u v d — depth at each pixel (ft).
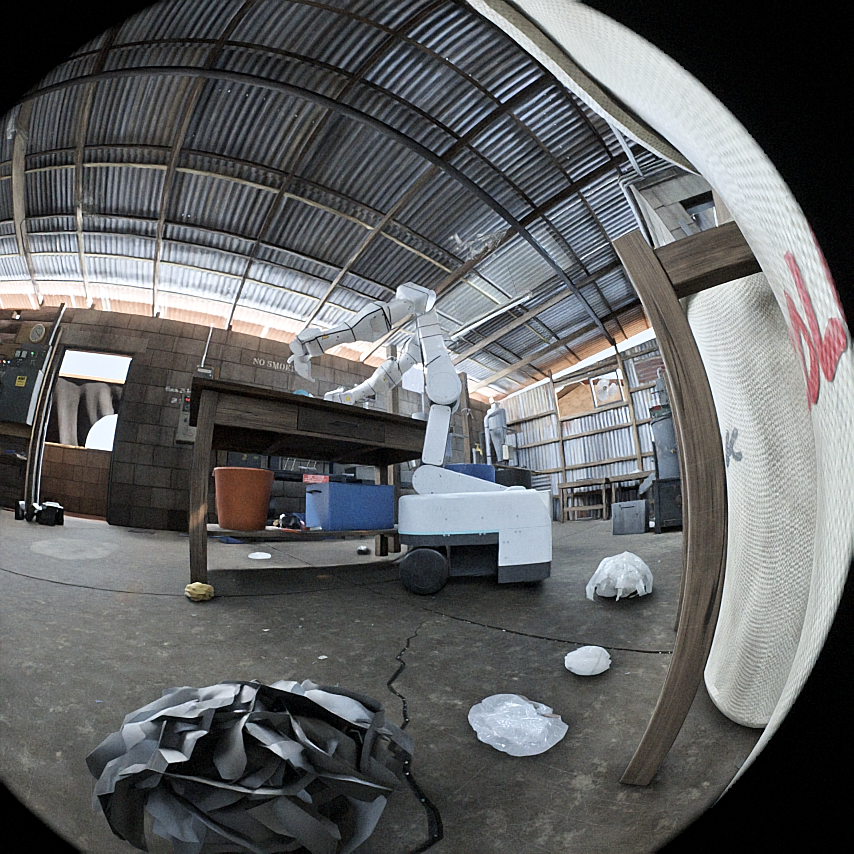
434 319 4.635
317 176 6.369
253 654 1.715
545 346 15.098
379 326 3.906
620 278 9.231
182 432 8.673
